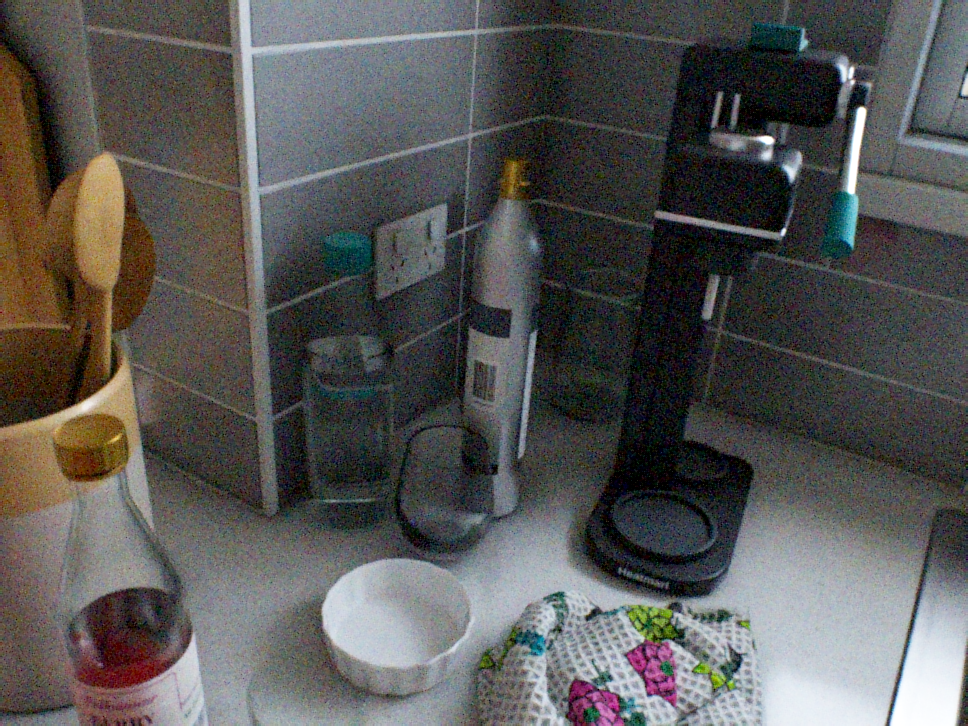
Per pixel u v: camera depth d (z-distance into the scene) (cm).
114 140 70.7
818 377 94.0
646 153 95.5
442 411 98.4
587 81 96.1
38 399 62.2
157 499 79.8
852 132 60.7
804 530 82.2
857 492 88.8
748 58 63.7
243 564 72.6
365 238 68.9
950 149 79.9
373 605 68.8
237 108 61.1
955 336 84.5
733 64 64.2
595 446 93.7
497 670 60.5
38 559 51.6
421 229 84.0
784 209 57.7
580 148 99.7
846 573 76.7
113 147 71.2
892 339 88.1
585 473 88.8
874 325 88.6
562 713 56.6
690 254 64.0
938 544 80.9
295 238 69.9
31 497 49.6
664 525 77.7
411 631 66.5
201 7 59.7
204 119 63.7
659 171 95.4
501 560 75.4
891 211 82.0
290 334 73.0
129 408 55.3
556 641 62.1
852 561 78.3
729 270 62.9
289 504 80.0
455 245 92.0
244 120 61.3
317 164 69.4
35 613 53.2
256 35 59.8
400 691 60.6
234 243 67.0
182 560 72.4
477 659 64.8
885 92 80.3
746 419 100.8
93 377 53.2
